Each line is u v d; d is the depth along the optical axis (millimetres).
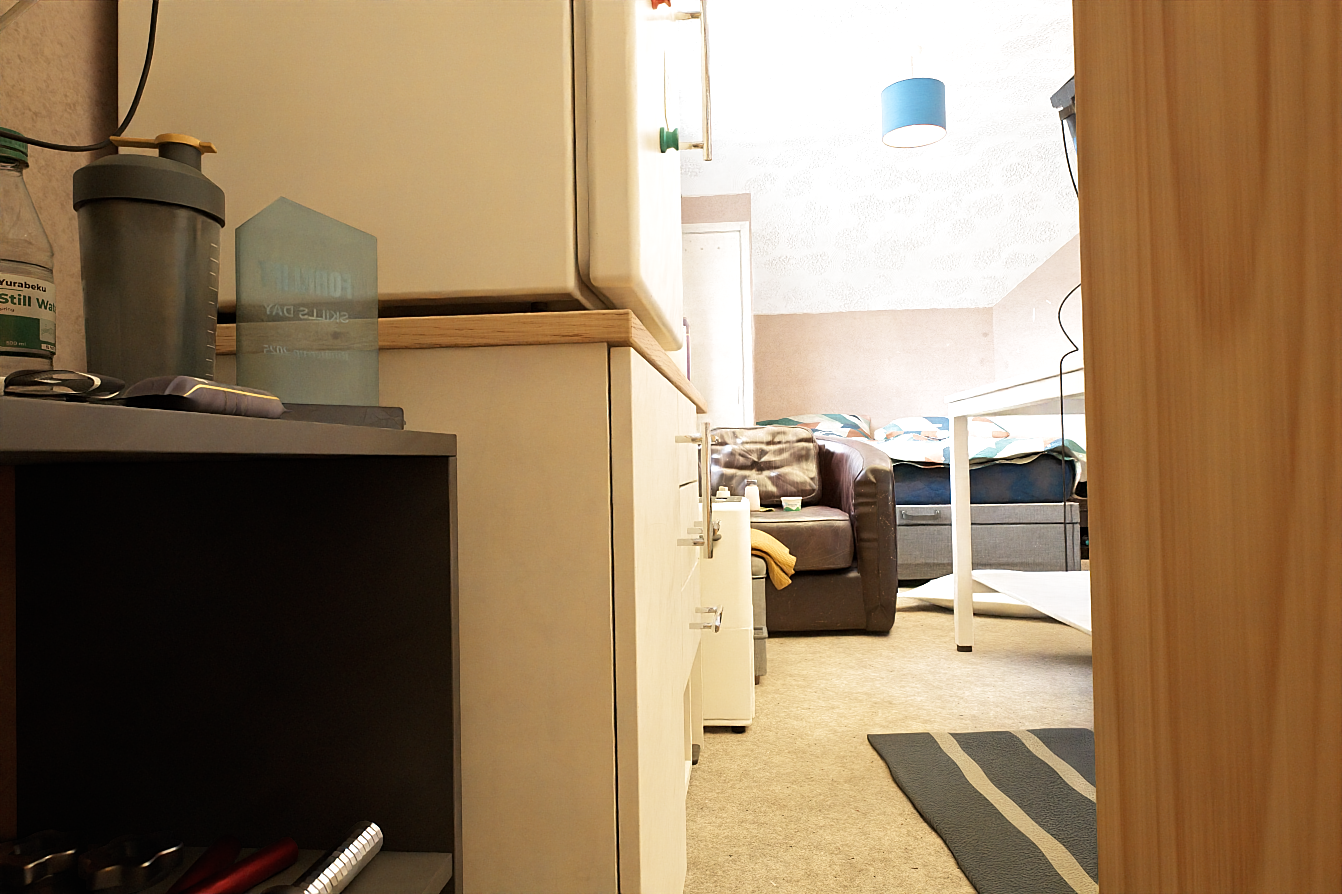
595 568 689
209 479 621
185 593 621
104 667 625
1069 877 1183
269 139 727
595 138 702
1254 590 128
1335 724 111
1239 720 133
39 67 696
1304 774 117
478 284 708
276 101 727
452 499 609
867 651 2619
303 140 724
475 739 695
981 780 1543
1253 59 126
